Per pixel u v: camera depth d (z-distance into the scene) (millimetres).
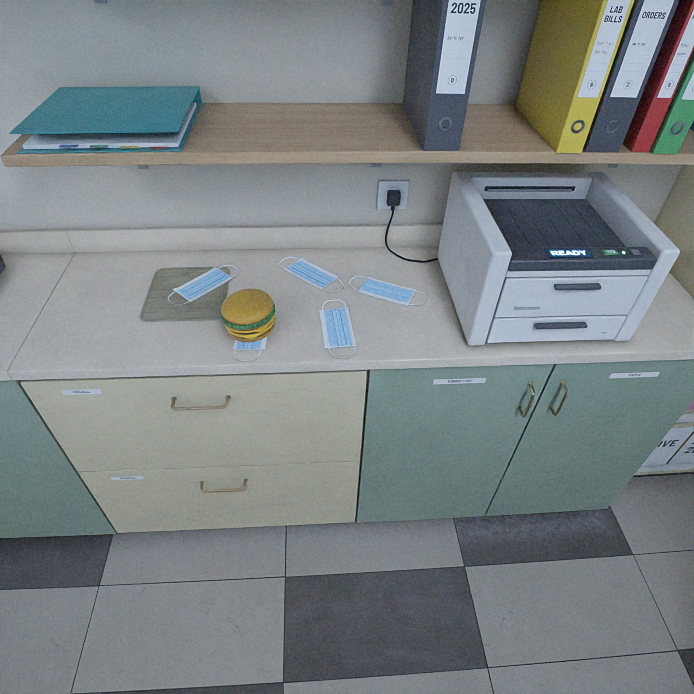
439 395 1241
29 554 1674
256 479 1457
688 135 1098
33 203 1308
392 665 1469
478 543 1747
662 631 1548
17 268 1343
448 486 1559
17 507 1486
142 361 1104
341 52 1109
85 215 1343
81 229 1362
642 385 1268
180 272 1341
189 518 1595
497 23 1088
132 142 956
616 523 1811
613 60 885
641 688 1435
